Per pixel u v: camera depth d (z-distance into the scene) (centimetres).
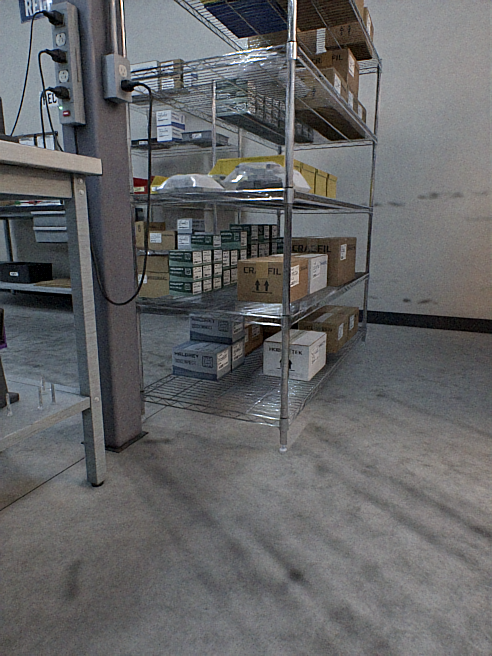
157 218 408.6
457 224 308.6
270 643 80.6
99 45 126.1
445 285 319.2
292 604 88.9
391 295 336.1
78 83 125.4
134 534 109.1
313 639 81.4
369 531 110.2
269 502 121.8
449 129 299.5
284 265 135.1
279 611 87.3
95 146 129.5
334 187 260.7
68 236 114.2
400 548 104.4
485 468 138.8
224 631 83.0
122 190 140.2
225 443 154.9
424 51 296.8
